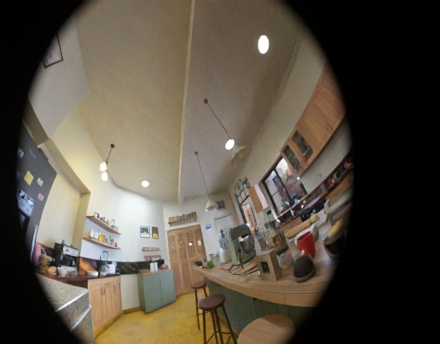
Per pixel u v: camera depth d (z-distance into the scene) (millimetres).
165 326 1131
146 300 1729
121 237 2407
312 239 207
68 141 1063
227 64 1397
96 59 893
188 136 2113
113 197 2678
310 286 104
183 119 1899
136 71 1253
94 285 972
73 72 691
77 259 980
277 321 205
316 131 926
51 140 722
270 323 224
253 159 3127
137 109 1688
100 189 2044
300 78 1100
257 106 2052
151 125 1988
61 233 903
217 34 1049
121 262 2061
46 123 452
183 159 2551
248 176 3439
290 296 144
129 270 2107
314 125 946
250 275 483
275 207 2420
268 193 2706
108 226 1874
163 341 769
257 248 688
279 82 1585
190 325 1102
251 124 2427
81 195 1589
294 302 123
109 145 2004
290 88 1425
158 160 2699
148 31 906
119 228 2479
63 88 597
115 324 960
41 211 381
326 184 889
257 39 1034
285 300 156
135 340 714
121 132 1897
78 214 1389
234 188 4348
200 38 966
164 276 2423
